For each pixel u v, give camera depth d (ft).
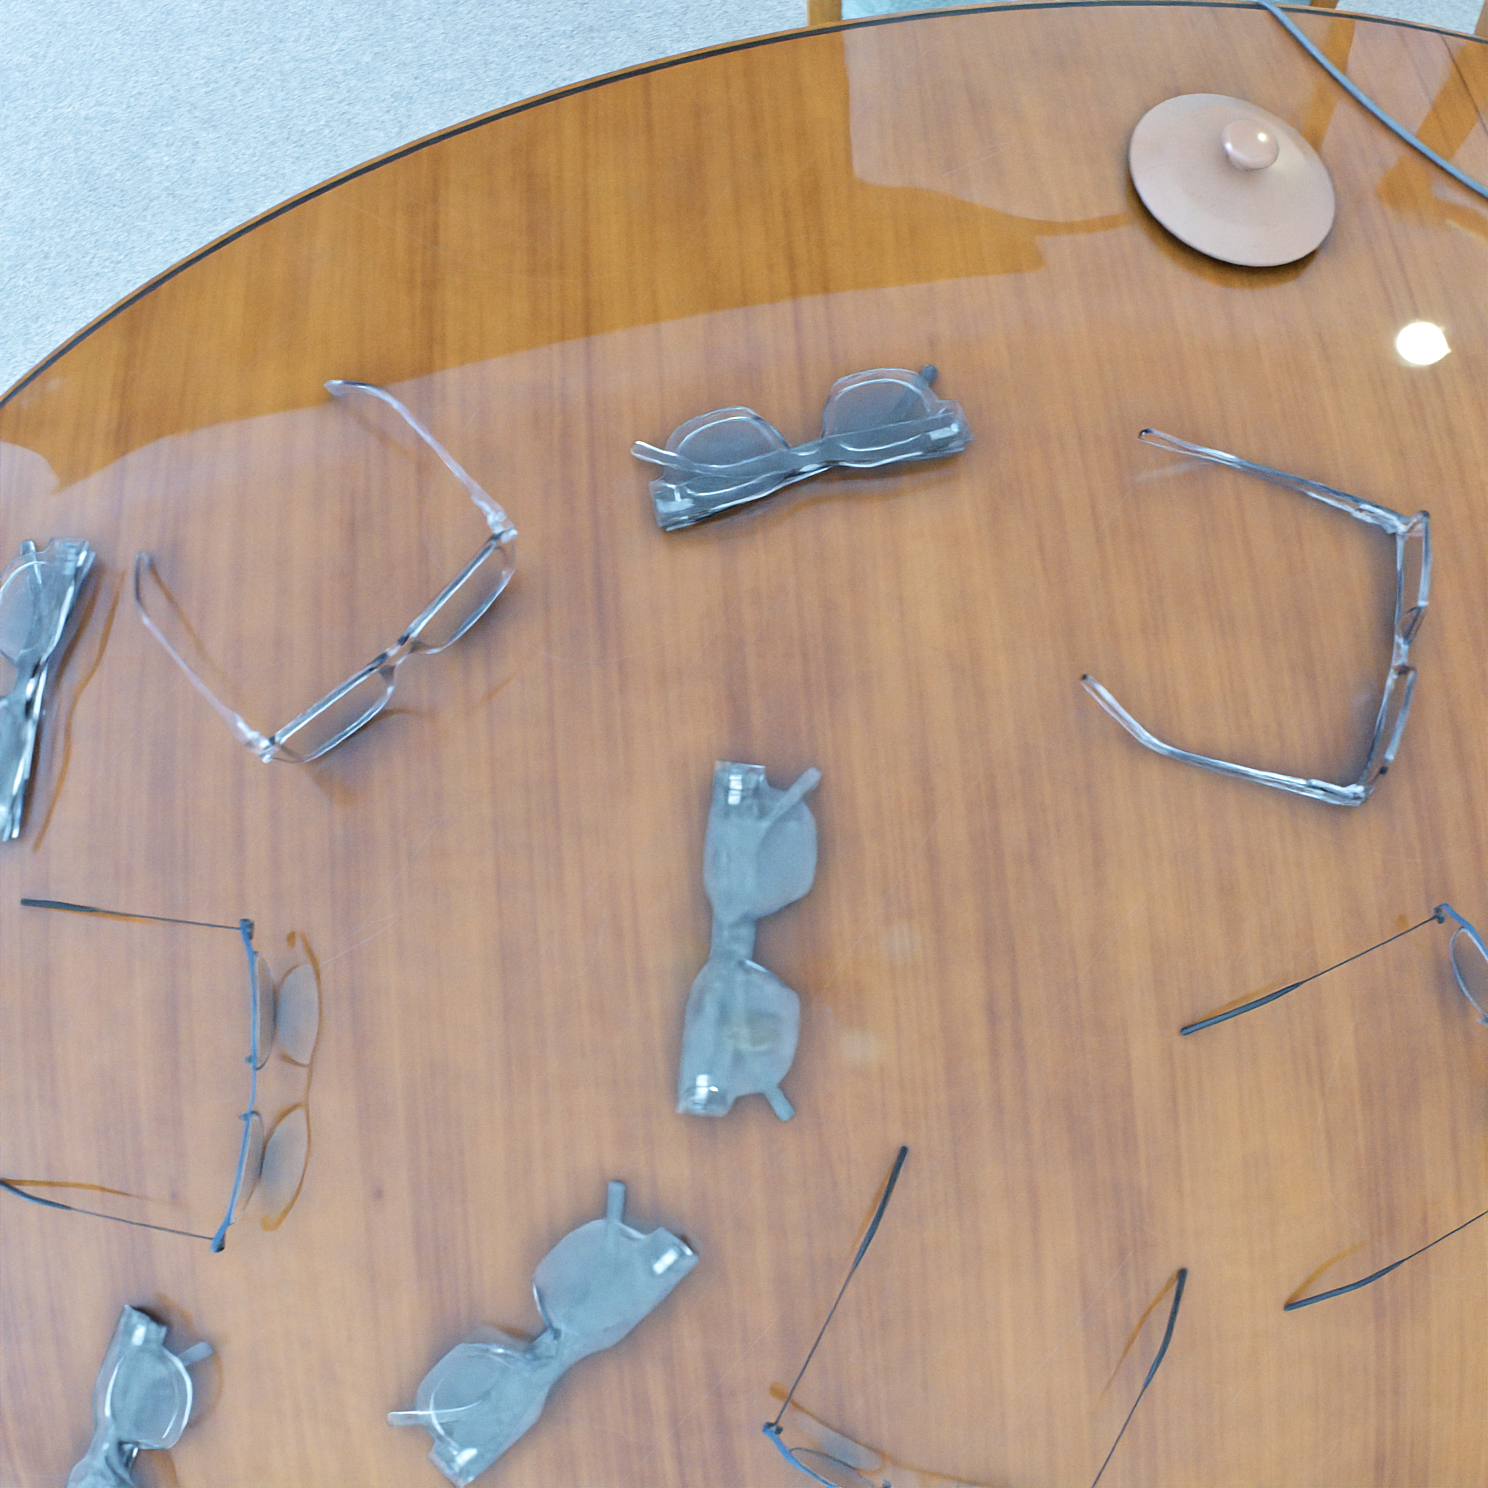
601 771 1.905
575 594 1.959
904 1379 1.732
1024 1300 1.756
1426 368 2.061
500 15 5.087
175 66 5.062
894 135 2.137
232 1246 1.756
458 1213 1.774
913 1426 1.718
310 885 1.866
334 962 1.844
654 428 2.015
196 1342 1.724
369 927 1.855
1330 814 1.901
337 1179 1.780
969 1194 1.787
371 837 1.882
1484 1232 1.769
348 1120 1.798
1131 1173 1.793
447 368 2.036
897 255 2.085
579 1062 1.820
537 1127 1.801
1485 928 1.866
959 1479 1.701
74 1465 1.670
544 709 1.923
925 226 2.097
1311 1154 1.797
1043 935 1.862
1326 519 1.998
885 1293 1.757
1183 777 1.910
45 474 2.000
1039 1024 1.836
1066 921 1.866
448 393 2.027
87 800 1.888
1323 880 1.880
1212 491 2.004
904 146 2.132
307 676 1.930
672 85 2.157
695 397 2.027
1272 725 1.928
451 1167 1.787
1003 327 2.059
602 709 1.923
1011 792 1.904
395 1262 1.758
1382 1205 1.780
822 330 2.053
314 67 5.037
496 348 2.044
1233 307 2.075
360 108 4.981
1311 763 1.916
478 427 2.015
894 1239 1.773
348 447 2.007
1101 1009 1.841
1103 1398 1.725
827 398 2.028
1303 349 2.062
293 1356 1.725
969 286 2.074
